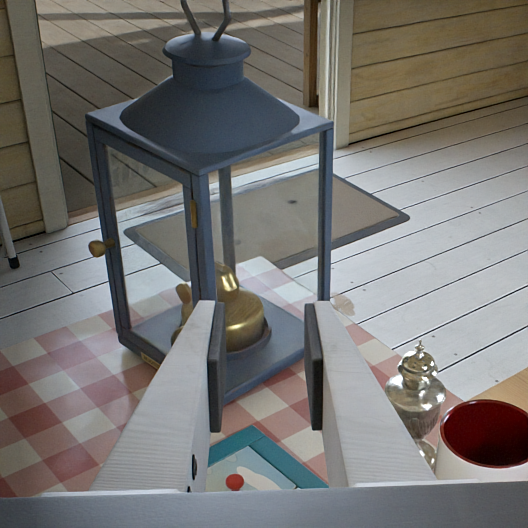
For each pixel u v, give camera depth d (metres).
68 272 2.316
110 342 0.881
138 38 3.815
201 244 0.708
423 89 3.262
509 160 3.174
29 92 2.218
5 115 2.216
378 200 2.808
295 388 0.856
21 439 0.760
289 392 0.850
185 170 0.681
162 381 0.141
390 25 2.992
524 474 0.673
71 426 0.780
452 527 0.084
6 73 2.163
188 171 0.680
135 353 0.862
